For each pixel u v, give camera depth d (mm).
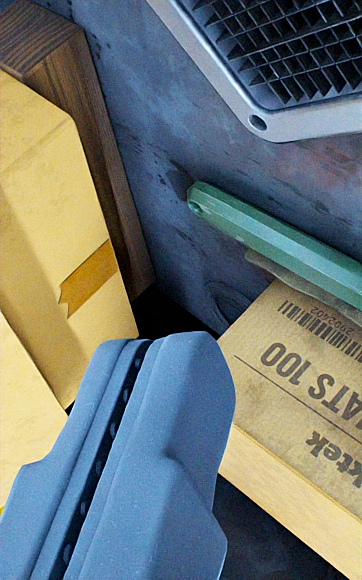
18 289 536
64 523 119
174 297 779
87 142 570
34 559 114
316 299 540
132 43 475
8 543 119
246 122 391
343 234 459
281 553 693
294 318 535
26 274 532
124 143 593
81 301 614
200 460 135
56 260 551
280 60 352
